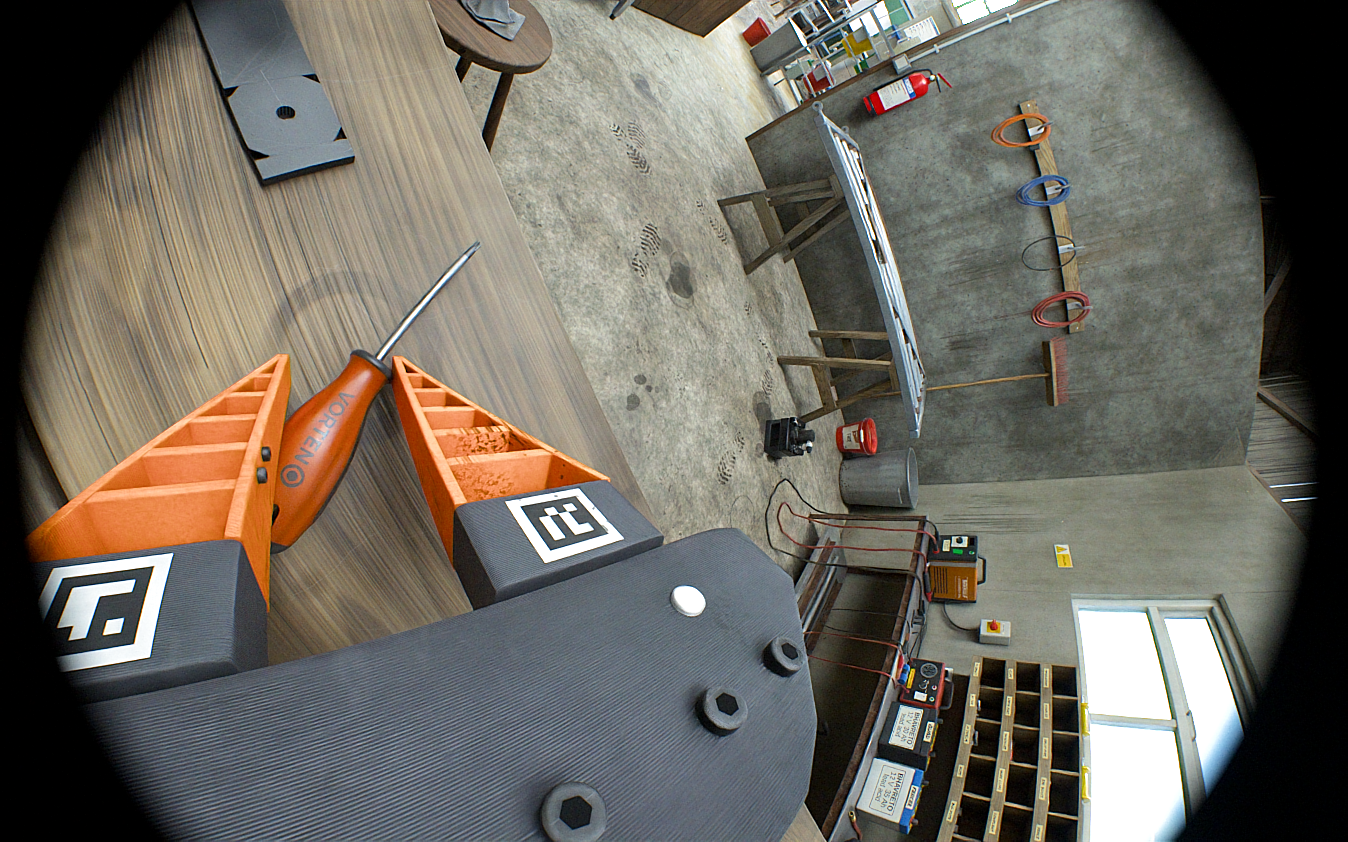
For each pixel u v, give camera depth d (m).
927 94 1.643
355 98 0.117
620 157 1.491
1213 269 1.047
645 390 1.469
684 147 1.858
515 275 0.177
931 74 1.511
